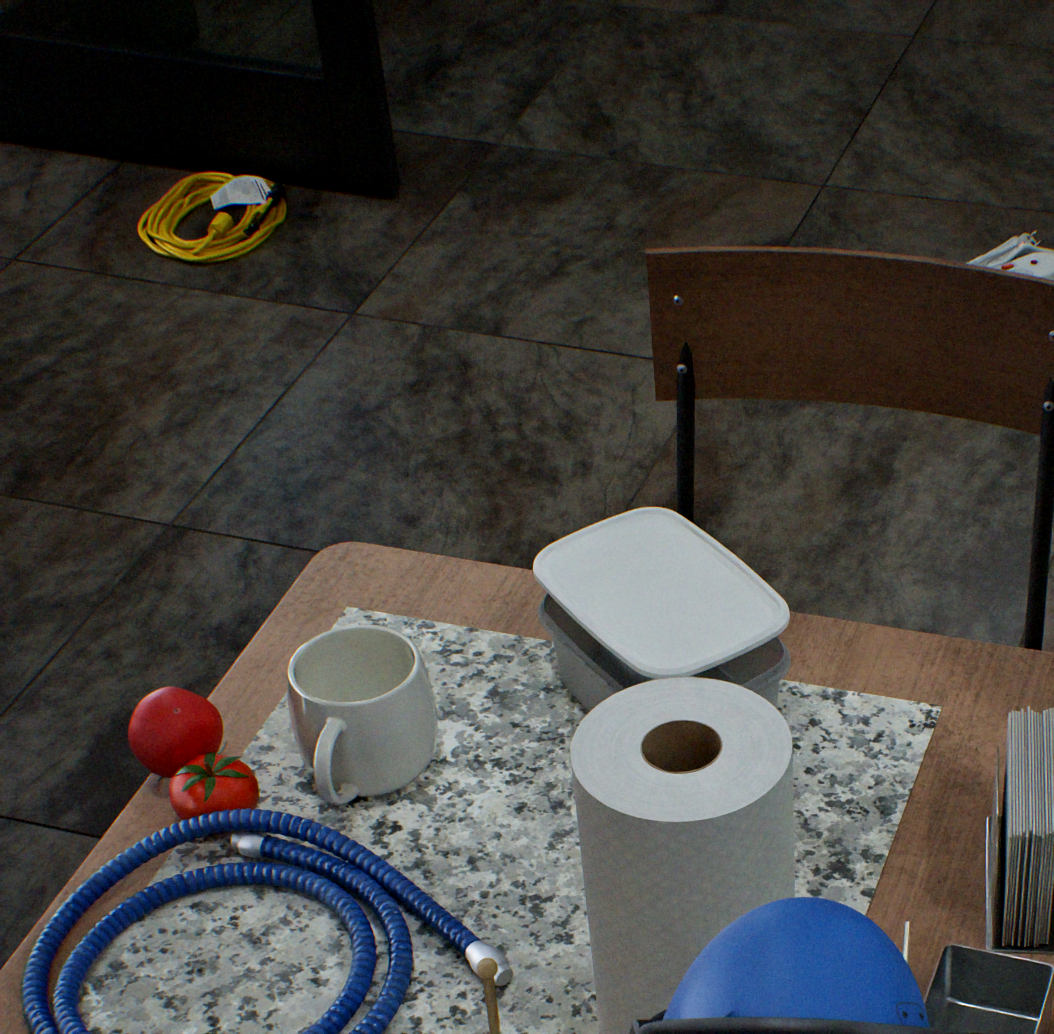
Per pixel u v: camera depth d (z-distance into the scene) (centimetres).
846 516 310.4
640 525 162.3
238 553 308.4
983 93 405.3
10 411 336.6
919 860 149.9
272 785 157.6
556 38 428.5
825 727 160.3
